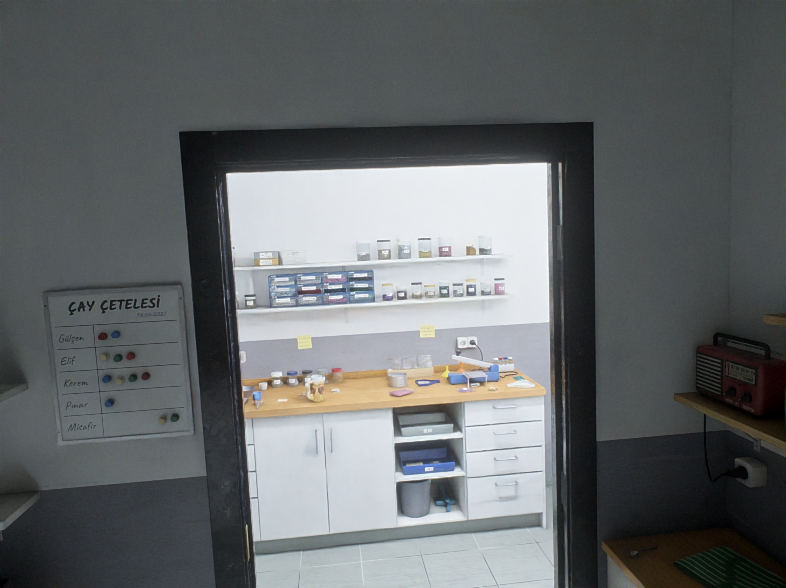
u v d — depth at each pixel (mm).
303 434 3208
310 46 1468
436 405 3815
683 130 1605
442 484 3729
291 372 3635
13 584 1510
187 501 1542
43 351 1463
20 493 1481
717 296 1665
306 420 3202
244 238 3624
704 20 1582
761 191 1523
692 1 1573
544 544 3267
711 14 1583
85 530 1518
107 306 1461
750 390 1402
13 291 1441
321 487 3249
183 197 1467
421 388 3445
